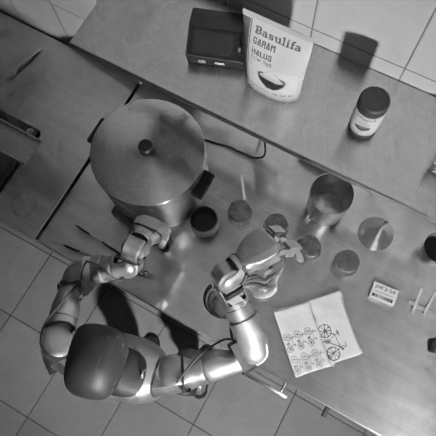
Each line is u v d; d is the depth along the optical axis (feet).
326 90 3.754
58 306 4.272
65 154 5.716
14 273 8.084
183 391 4.086
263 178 5.548
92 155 4.821
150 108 4.917
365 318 5.111
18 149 5.041
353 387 4.944
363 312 5.127
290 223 5.402
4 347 7.785
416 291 5.162
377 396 4.915
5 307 7.946
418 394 4.906
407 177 3.552
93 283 4.541
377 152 3.610
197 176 4.727
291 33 3.152
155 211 4.842
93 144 4.851
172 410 7.447
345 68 3.795
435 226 5.332
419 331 5.059
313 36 3.808
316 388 4.954
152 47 3.909
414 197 3.512
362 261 5.264
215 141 5.687
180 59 3.872
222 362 3.960
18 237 8.239
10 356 7.745
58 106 5.878
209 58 3.743
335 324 5.073
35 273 8.070
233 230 5.406
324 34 3.730
